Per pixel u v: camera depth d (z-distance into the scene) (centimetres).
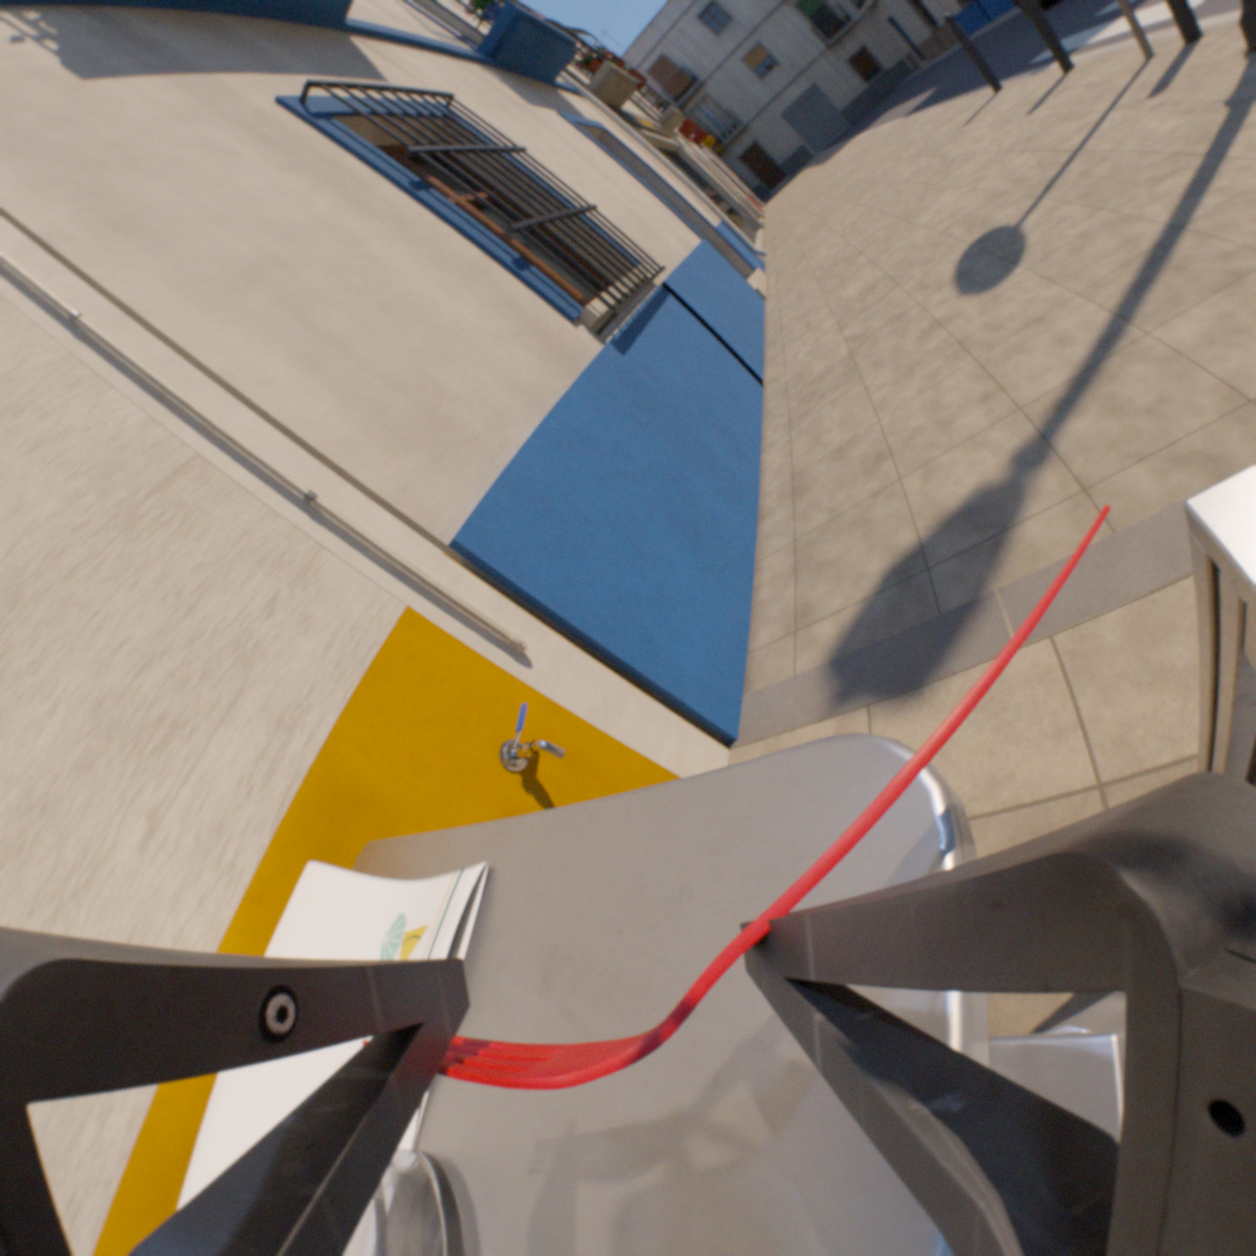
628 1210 8.7
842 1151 7.0
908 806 11.4
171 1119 32.1
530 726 92.2
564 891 20.4
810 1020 5.5
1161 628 56.7
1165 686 52.6
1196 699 47.9
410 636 83.1
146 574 55.8
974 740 76.1
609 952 16.1
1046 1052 6.8
